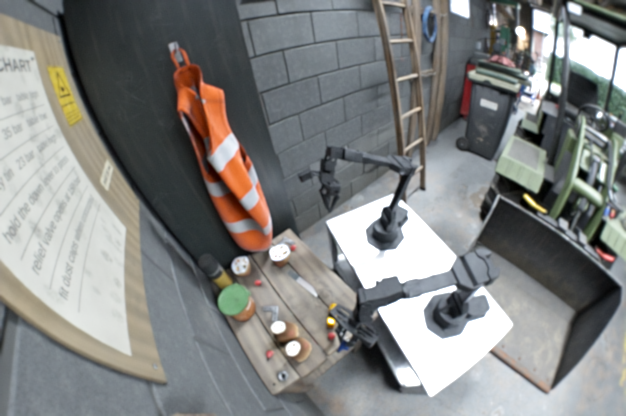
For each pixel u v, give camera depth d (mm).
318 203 1857
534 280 1033
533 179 1057
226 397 317
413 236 1065
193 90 500
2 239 54
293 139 1381
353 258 1034
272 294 805
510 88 1509
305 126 1389
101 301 181
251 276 878
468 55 2494
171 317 369
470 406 688
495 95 1744
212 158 531
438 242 1007
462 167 2229
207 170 671
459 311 622
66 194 197
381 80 1614
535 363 663
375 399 888
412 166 786
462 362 578
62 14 182
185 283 591
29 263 84
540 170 1048
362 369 1037
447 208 1829
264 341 667
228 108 650
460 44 2195
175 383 222
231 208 730
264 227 767
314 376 849
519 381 656
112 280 232
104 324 161
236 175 614
